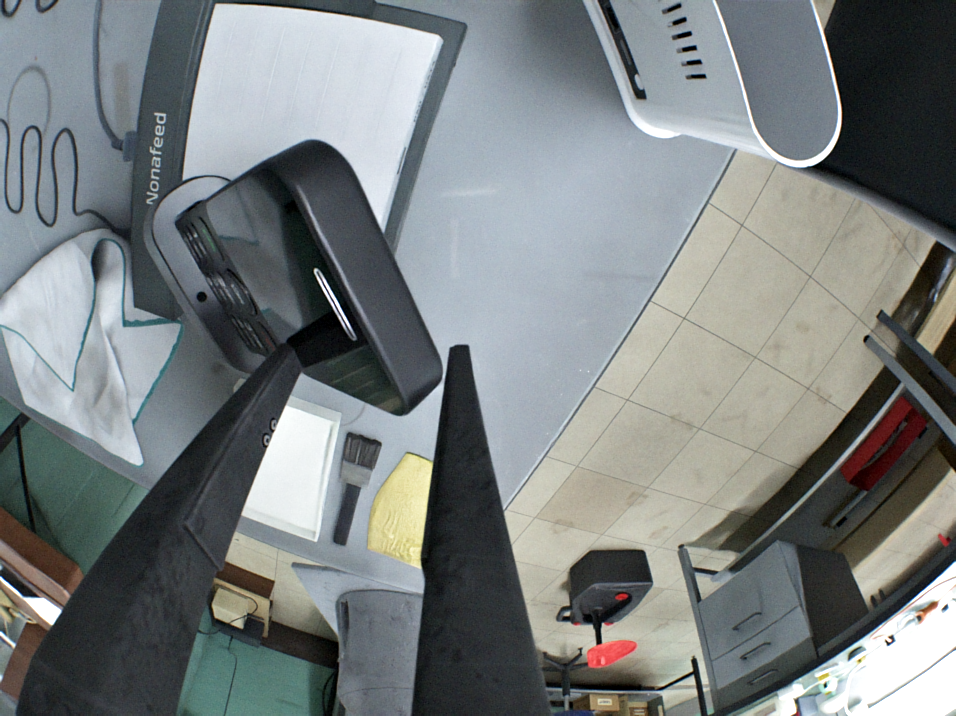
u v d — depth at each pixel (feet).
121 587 0.165
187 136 0.621
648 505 5.127
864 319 3.598
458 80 0.680
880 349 3.436
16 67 0.537
